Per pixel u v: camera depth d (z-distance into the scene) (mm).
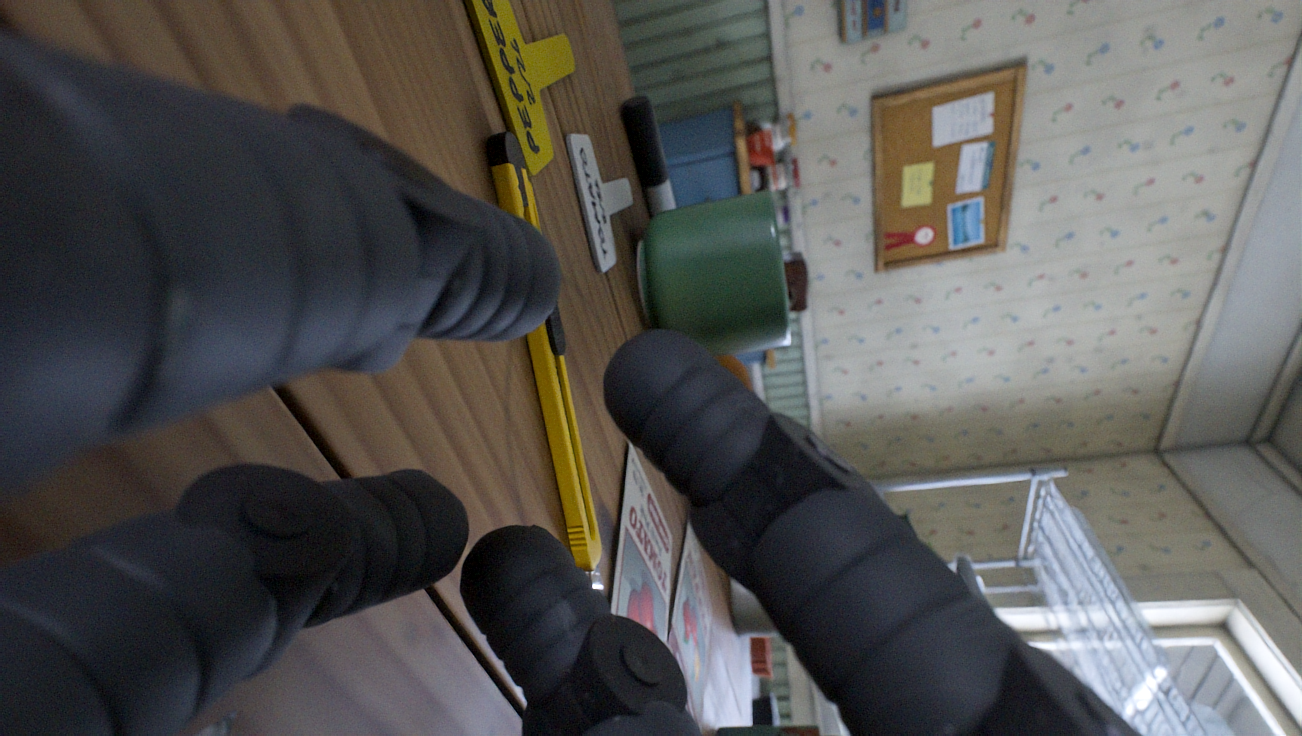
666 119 1803
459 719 122
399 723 105
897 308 2117
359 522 69
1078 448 2416
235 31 90
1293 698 1692
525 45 200
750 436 67
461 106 156
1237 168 1745
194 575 50
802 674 1997
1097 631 1736
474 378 145
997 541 2234
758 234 307
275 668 82
